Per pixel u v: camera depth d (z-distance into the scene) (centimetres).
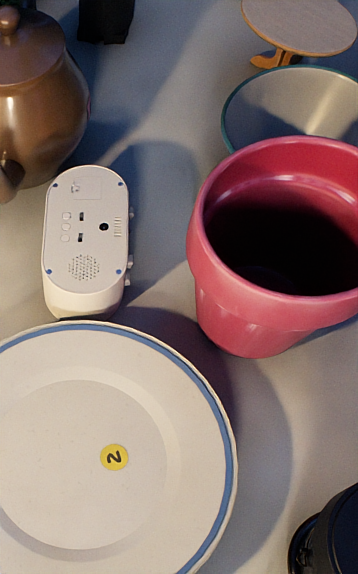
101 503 43.2
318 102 51.2
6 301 52.8
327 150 39.8
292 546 40.2
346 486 43.1
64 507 43.4
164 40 62.0
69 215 48.9
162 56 61.2
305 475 43.8
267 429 45.4
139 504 42.7
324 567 33.3
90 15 60.6
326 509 34.7
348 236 42.0
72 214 49.0
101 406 45.9
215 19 62.2
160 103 58.9
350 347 47.0
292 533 42.4
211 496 41.2
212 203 42.4
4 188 47.0
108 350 46.7
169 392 44.7
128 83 60.5
